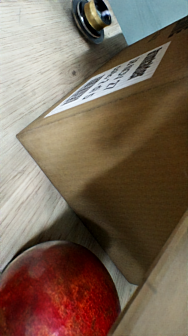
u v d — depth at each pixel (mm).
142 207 168
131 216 182
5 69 200
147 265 223
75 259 131
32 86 222
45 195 203
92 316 107
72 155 169
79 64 305
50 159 186
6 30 212
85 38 336
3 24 210
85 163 168
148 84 115
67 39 295
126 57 281
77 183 190
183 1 694
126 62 241
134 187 158
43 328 98
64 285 113
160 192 148
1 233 162
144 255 213
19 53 218
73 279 117
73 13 299
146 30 794
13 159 185
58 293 109
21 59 219
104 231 220
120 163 150
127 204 174
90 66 328
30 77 223
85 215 218
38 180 200
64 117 151
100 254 246
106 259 253
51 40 266
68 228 216
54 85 250
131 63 216
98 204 195
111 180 166
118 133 134
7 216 169
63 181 198
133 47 357
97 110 130
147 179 146
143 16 771
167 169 133
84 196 197
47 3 277
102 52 373
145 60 190
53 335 97
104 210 196
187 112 105
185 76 98
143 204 165
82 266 127
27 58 226
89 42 344
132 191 162
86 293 113
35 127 173
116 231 209
